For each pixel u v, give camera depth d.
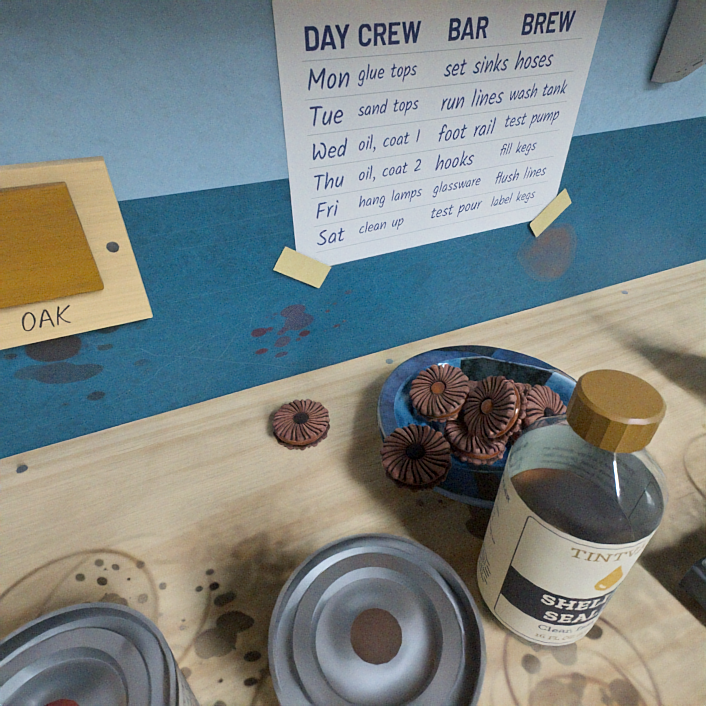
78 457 0.398
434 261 0.476
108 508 0.360
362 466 0.390
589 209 0.527
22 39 0.266
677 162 0.544
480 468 0.364
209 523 0.350
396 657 0.195
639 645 0.287
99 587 0.314
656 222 0.589
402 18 0.338
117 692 0.187
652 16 0.424
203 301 0.396
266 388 0.464
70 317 0.345
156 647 0.201
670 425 0.427
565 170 0.481
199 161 0.336
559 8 0.383
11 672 0.188
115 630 0.205
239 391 0.461
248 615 0.300
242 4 0.297
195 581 0.316
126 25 0.280
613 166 0.505
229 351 0.434
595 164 0.493
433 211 0.440
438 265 0.481
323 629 0.204
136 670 0.188
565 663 0.280
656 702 0.266
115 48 0.283
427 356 0.446
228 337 0.425
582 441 0.270
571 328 0.544
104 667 0.194
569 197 0.504
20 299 0.317
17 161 0.294
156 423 0.428
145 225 0.344
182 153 0.328
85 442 0.411
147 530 0.345
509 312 0.569
